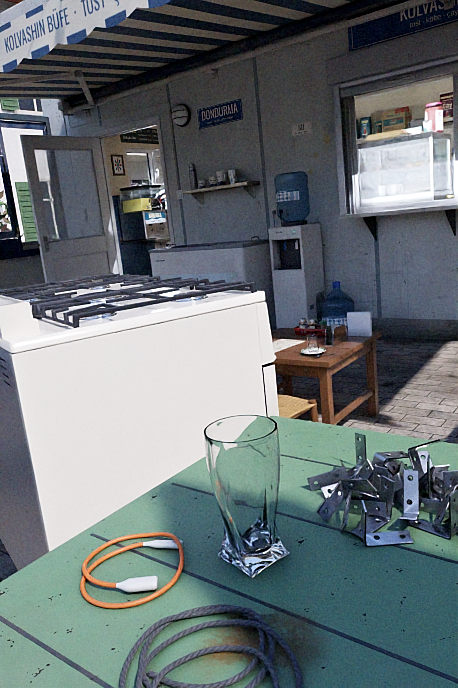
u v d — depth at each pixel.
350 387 3.411
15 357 1.024
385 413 2.936
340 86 4.240
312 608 0.498
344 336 2.703
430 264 4.222
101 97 5.841
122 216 7.249
